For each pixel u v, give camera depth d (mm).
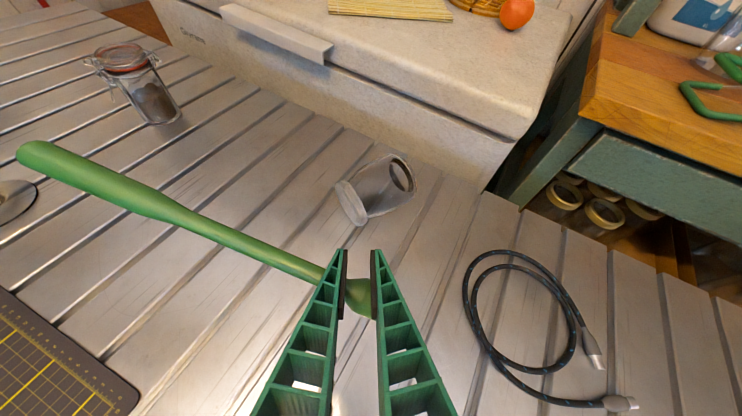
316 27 445
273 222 316
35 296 245
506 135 400
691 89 359
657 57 438
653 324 293
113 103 405
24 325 229
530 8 472
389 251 310
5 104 381
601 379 255
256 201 330
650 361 270
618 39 468
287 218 321
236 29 548
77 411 202
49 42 480
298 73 543
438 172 394
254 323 251
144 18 1190
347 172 380
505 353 259
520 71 422
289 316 258
